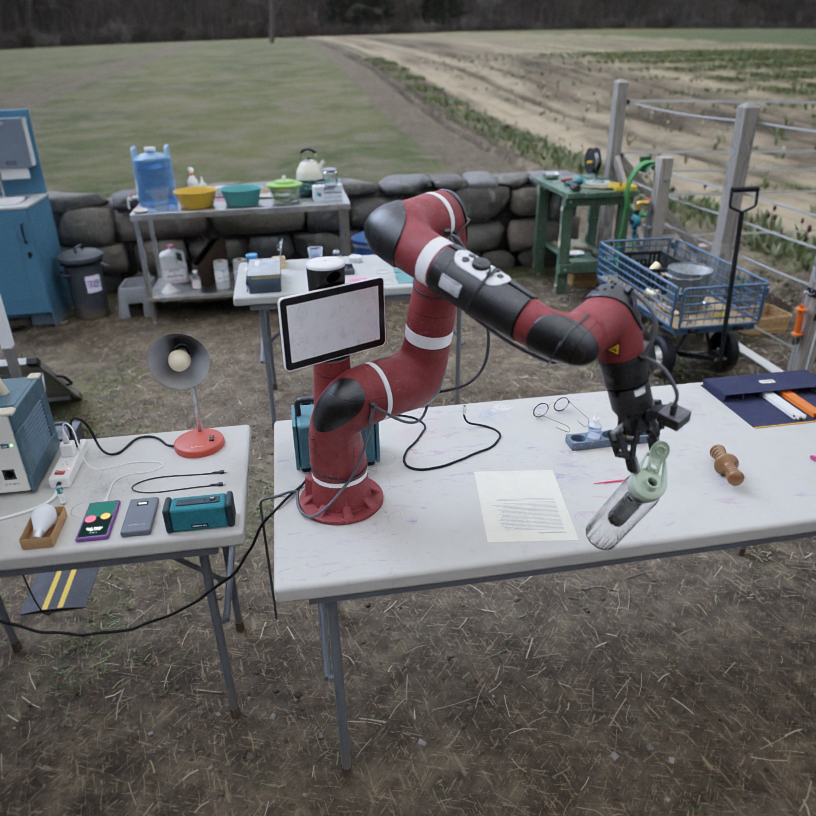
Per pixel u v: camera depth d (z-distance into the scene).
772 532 1.613
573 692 2.077
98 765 1.872
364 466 1.649
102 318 5.115
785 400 2.164
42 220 4.834
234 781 1.830
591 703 2.039
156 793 1.799
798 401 2.129
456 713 2.017
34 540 1.548
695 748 1.896
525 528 1.608
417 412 2.132
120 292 5.040
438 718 2.003
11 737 1.949
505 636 2.283
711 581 2.500
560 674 2.138
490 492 1.741
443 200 1.300
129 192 5.458
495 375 4.117
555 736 1.942
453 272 1.149
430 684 2.113
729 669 2.140
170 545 1.596
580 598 2.436
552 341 1.081
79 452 1.883
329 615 1.564
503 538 1.576
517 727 1.971
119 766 1.870
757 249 6.367
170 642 2.275
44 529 1.577
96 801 1.778
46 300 4.842
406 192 5.678
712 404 2.153
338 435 1.519
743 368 4.156
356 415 1.477
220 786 1.818
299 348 1.450
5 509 1.699
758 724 1.959
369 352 4.456
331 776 1.842
